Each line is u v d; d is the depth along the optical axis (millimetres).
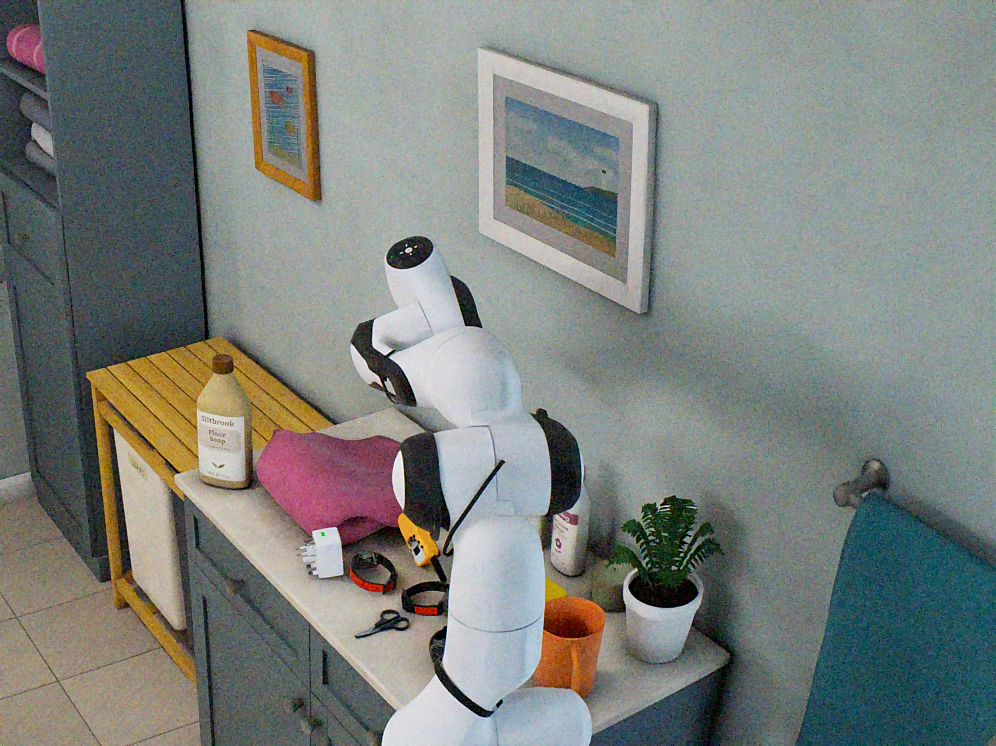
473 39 2359
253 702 2628
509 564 1460
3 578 3904
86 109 3400
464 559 1491
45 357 3824
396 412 2841
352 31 2726
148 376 3428
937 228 1502
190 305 3677
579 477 1516
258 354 3469
